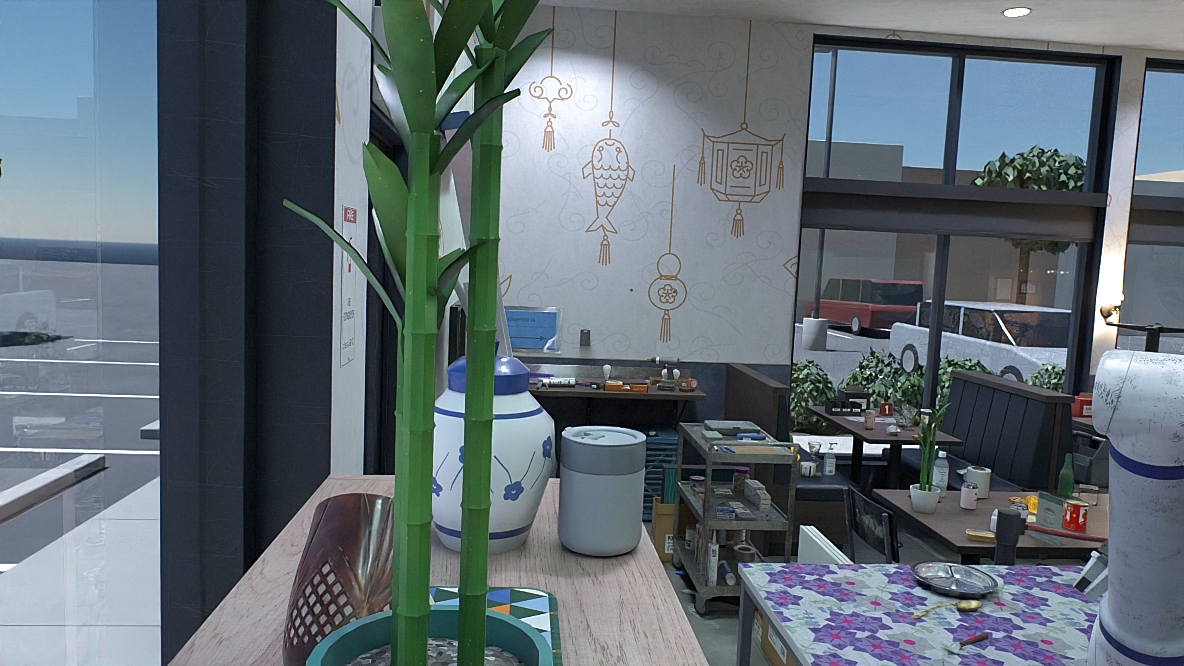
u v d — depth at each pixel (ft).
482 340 1.309
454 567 2.589
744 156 19.441
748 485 14.754
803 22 19.128
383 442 7.921
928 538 18.099
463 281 9.177
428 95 1.154
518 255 19.198
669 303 19.633
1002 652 6.606
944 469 12.336
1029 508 11.903
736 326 19.836
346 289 4.138
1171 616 4.374
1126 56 20.034
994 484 17.163
